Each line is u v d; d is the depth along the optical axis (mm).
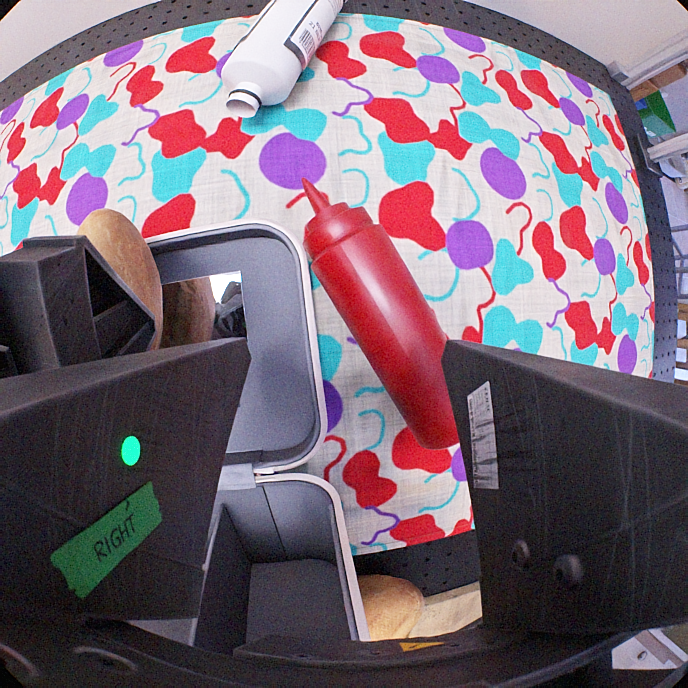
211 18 184
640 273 278
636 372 289
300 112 211
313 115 213
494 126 235
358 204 225
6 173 163
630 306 278
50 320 51
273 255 215
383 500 250
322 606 178
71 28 134
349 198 224
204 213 210
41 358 54
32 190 176
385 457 246
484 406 70
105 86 176
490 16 222
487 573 55
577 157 251
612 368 279
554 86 241
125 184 196
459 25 220
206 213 210
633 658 576
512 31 228
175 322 207
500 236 244
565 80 243
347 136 219
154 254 202
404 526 256
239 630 142
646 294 283
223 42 191
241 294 212
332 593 191
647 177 275
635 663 532
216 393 80
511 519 50
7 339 51
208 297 209
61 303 54
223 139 205
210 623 113
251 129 207
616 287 271
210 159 206
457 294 242
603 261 265
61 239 54
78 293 61
